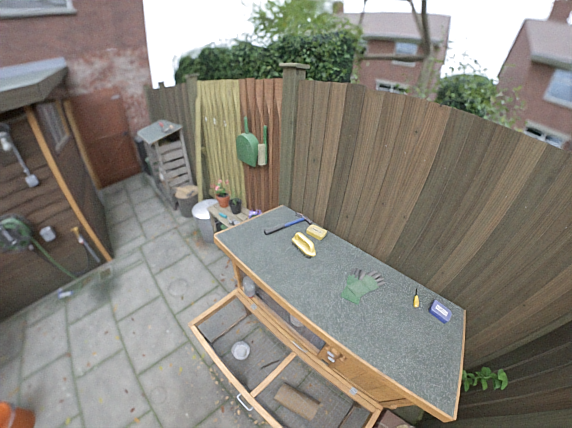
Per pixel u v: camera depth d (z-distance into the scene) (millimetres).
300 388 1150
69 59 1951
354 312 729
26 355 858
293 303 747
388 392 591
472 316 767
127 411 831
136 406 878
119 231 2388
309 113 1054
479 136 538
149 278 1851
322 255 1021
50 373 837
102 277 1749
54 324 1168
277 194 1581
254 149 1456
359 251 1081
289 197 1473
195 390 1072
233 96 1457
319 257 1005
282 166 1368
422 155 739
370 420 664
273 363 1299
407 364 525
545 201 417
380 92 744
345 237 1256
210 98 1693
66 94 2079
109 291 1628
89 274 1737
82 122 2536
